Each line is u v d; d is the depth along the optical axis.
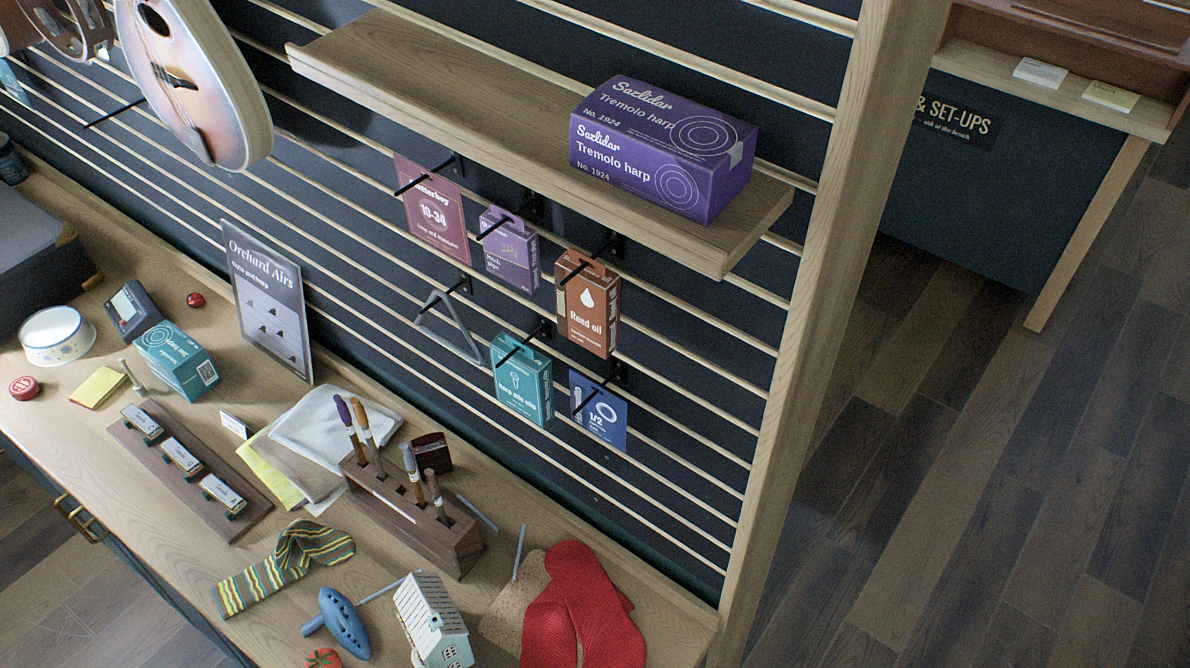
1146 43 2.302
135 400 1.770
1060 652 2.303
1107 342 3.030
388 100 0.851
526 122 0.836
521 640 1.438
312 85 1.180
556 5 0.836
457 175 1.099
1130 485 2.646
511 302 1.216
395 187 1.215
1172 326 3.082
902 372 2.934
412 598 1.337
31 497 2.595
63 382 1.800
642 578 1.499
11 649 2.294
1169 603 2.397
